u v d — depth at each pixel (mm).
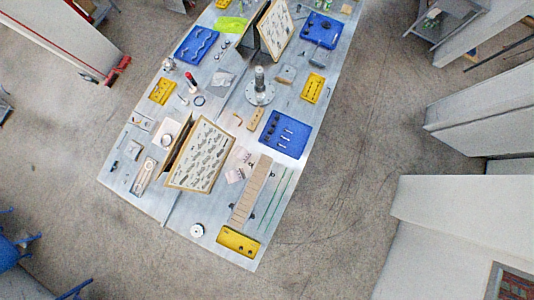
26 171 1872
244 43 1206
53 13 1322
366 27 2319
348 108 2048
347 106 2053
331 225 1789
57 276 1626
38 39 1307
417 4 2464
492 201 901
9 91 2120
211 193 1033
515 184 817
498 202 867
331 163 1919
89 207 1798
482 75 2199
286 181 1049
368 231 1770
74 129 1991
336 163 1919
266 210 1000
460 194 1122
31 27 1226
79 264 1663
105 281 1635
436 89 2128
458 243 1104
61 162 1901
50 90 2113
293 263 1712
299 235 1771
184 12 2325
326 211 1819
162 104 1128
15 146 1940
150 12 2372
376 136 1983
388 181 1878
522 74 1063
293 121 1118
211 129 905
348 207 1825
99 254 1694
